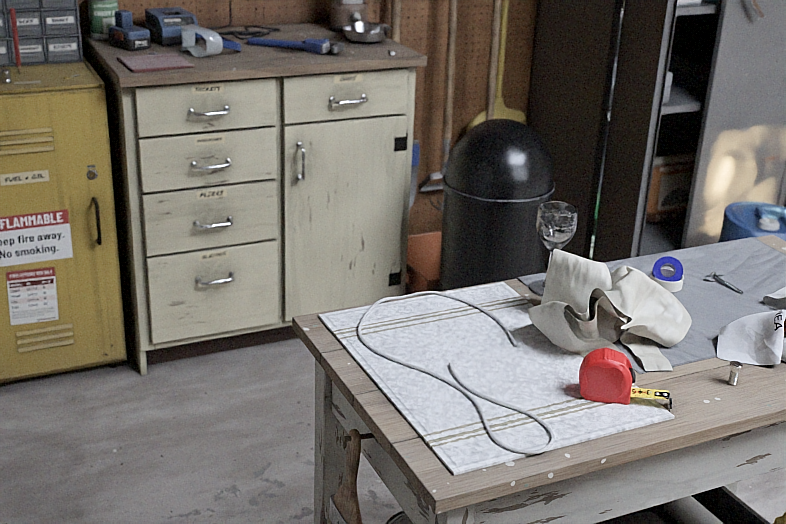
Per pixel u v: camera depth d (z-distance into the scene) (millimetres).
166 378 2933
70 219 2708
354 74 2815
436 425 1314
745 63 3503
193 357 3050
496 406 1361
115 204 2941
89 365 2917
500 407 1359
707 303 1683
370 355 1476
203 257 2838
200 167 2691
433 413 1340
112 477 2496
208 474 2521
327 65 2743
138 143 2642
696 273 1795
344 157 2903
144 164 2662
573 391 1404
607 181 3352
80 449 2598
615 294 1497
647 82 2938
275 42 2884
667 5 2773
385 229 3057
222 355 3068
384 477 1429
